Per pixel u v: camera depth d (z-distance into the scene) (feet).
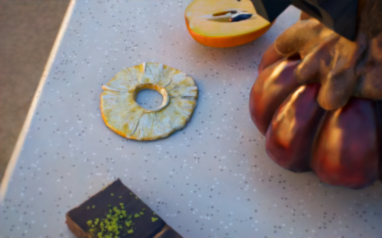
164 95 1.860
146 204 1.570
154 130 1.785
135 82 1.894
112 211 1.562
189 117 1.811
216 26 1.910
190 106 1.832
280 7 1.124
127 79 1.903
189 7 1.967
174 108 1.827
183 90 1.867
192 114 1.823
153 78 1.903
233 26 1.907
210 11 1.952
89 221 1.543
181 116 1.808
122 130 1.789
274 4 1.110
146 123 1.799
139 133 1.780
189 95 1.852
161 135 1.774
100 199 1.586
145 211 1.558
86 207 1.573
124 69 1.928
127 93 1.871
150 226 1.532
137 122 1.801
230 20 1.928
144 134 1.777
